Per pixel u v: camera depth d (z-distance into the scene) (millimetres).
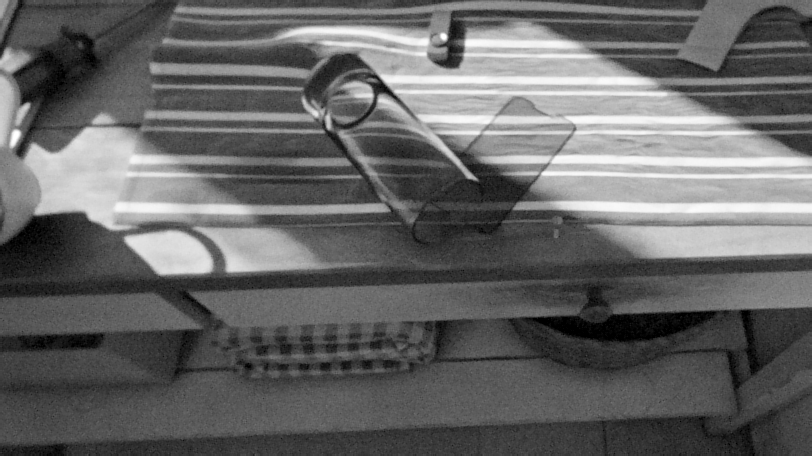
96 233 418
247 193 434
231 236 419
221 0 524
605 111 477
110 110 467
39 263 406
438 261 414
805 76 498
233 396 1066
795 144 466
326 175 443
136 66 489
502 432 1270
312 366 1055
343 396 1071
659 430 1280
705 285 513
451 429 1271
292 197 433
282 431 1042
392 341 969
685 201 439
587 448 1259
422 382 1085
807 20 527
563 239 424
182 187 435
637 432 1277
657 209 435
